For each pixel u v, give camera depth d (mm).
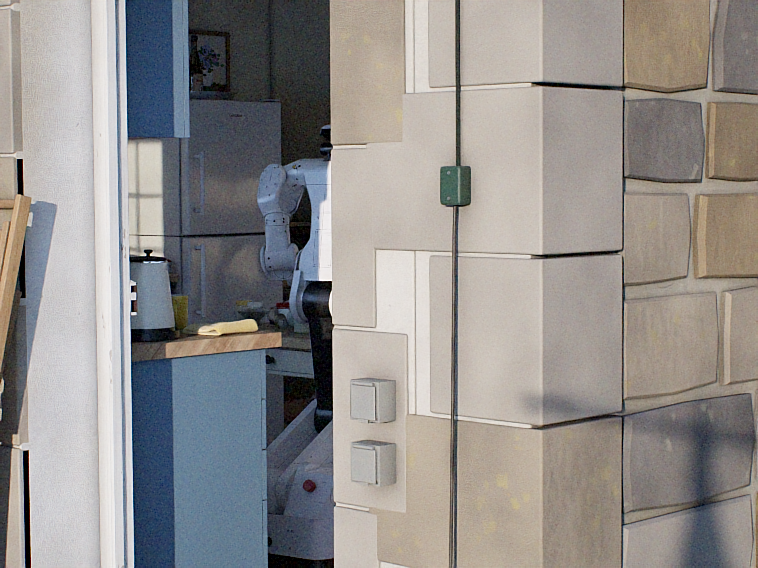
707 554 3406
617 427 3145
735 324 3442
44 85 4096
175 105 4527
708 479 3390
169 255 7979
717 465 3412
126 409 4252
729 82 3398
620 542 3167
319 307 5835
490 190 3031
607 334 3110
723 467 3429
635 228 3181
